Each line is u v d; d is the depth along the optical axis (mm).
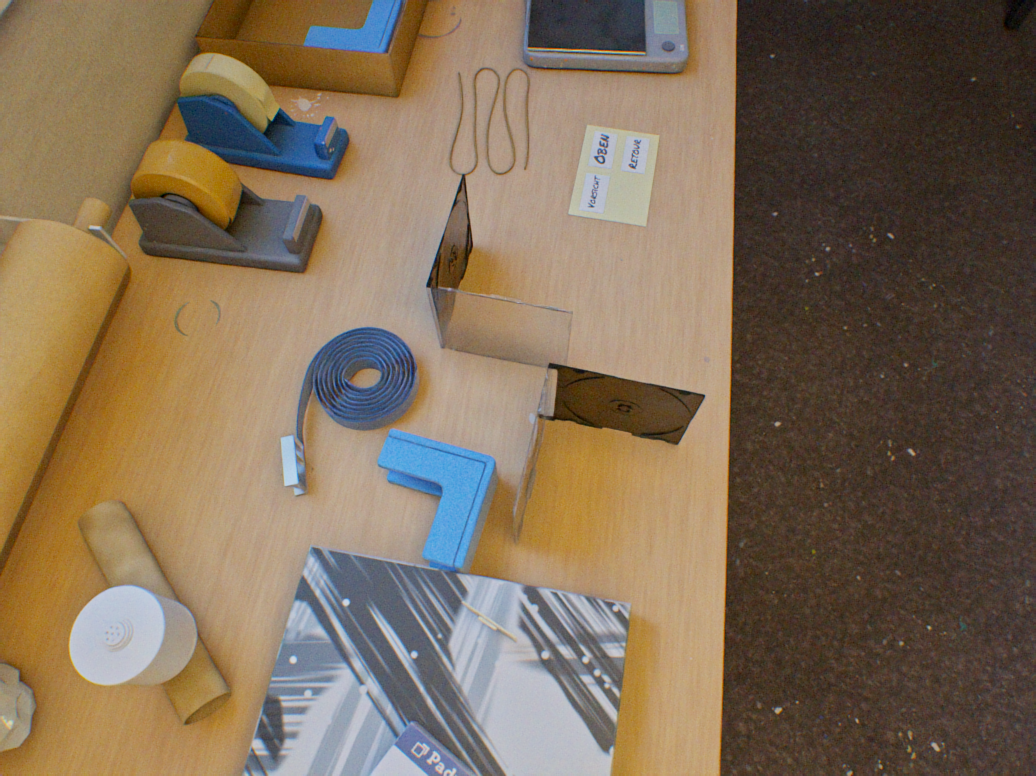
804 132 2079
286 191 869
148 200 737
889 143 2062
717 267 821
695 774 601
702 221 849
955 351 1768
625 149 895
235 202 774
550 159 890
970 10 2315
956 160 2035
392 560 640
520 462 721
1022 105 2131
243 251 798
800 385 1728
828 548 1559
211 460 721
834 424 1685
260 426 737
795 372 1743
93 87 790
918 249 1901
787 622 1493
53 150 744
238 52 900
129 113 859
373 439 731
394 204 860
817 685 1440
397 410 724
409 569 636
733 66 962
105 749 608
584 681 596
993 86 2165
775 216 1947
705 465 719
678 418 672
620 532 690
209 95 807
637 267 821
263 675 635
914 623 1491
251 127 826
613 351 774
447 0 1019
